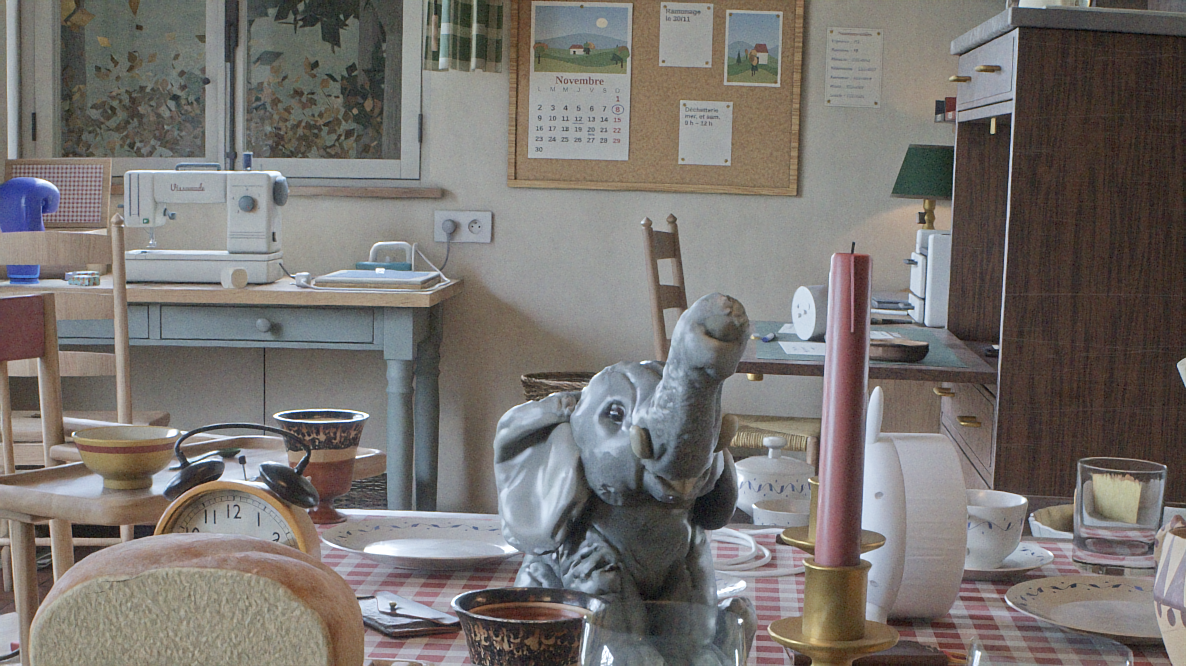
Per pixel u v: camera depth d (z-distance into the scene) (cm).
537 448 132.9
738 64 521.2
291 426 184.2
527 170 531.5
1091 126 307.0
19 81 543.2
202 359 550.3
